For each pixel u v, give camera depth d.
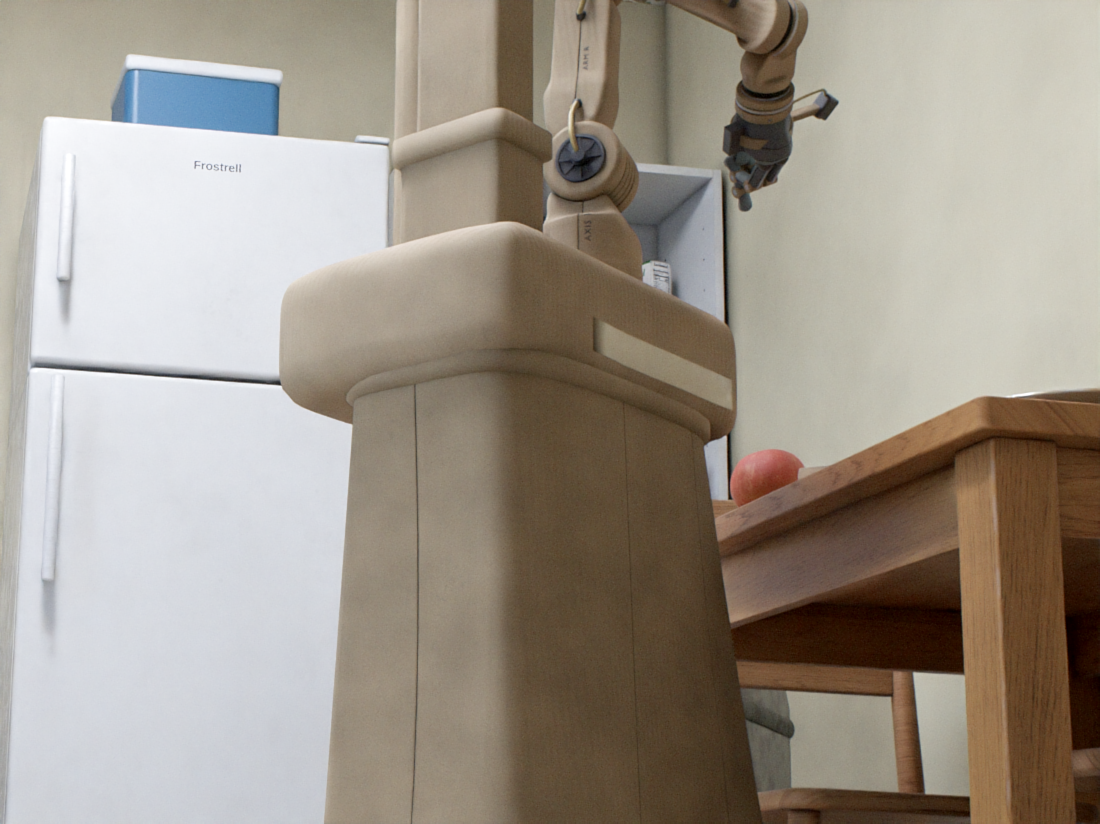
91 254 3.269
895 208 3.154
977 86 2.928
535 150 1.858
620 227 1.985
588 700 1.707
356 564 1.813
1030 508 1.638
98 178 3.296
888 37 3.215
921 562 1.797
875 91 3.247
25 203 3.981
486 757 1.665
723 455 3.711
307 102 4.090
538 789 1.656
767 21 1.957
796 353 3.478
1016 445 1.648
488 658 1.683
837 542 1.950
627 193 2.041
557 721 1.685
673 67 4.152
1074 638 2.491
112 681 3.132
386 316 1.803
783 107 2.024
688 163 4.035
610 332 1.835
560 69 2.064
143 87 3.564
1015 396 1.706
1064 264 2.674
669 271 3.935
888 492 1.854
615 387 1.804
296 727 3.150
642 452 1.832
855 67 3.324
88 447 3.203
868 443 3.193
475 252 1.752
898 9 3.187
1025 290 2.765
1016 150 2.811
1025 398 1.636
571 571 1.728
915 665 2.489
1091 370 2.596
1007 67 2.849
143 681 3.138
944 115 3.019
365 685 1.783
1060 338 2.672
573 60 2.058
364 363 1.820
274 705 3.153
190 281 3.278
